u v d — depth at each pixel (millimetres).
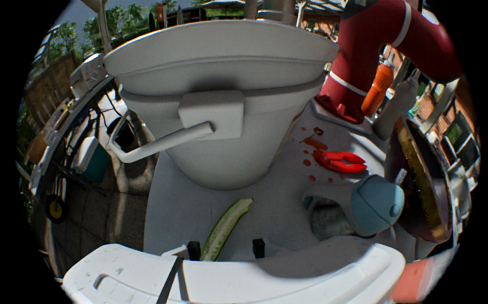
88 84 451
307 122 304
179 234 145
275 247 93
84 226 453
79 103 408
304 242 149
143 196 816
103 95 1960
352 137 290
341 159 228
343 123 307
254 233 157
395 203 61
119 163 952
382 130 287
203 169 127
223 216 159
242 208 167
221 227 152
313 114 328
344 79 259
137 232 636
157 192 177
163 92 53
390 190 68
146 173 936
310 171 221
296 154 242
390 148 157
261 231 159
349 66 226
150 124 83
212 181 156
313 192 146
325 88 334
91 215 558
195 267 55
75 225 390
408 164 96
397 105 211
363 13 90
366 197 86
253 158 122
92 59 391
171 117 61
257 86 59
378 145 285
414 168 83
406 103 179
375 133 317
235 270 56
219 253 137
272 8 75
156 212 158
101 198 697
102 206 657
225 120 51
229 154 104
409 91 155
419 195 66
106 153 898
